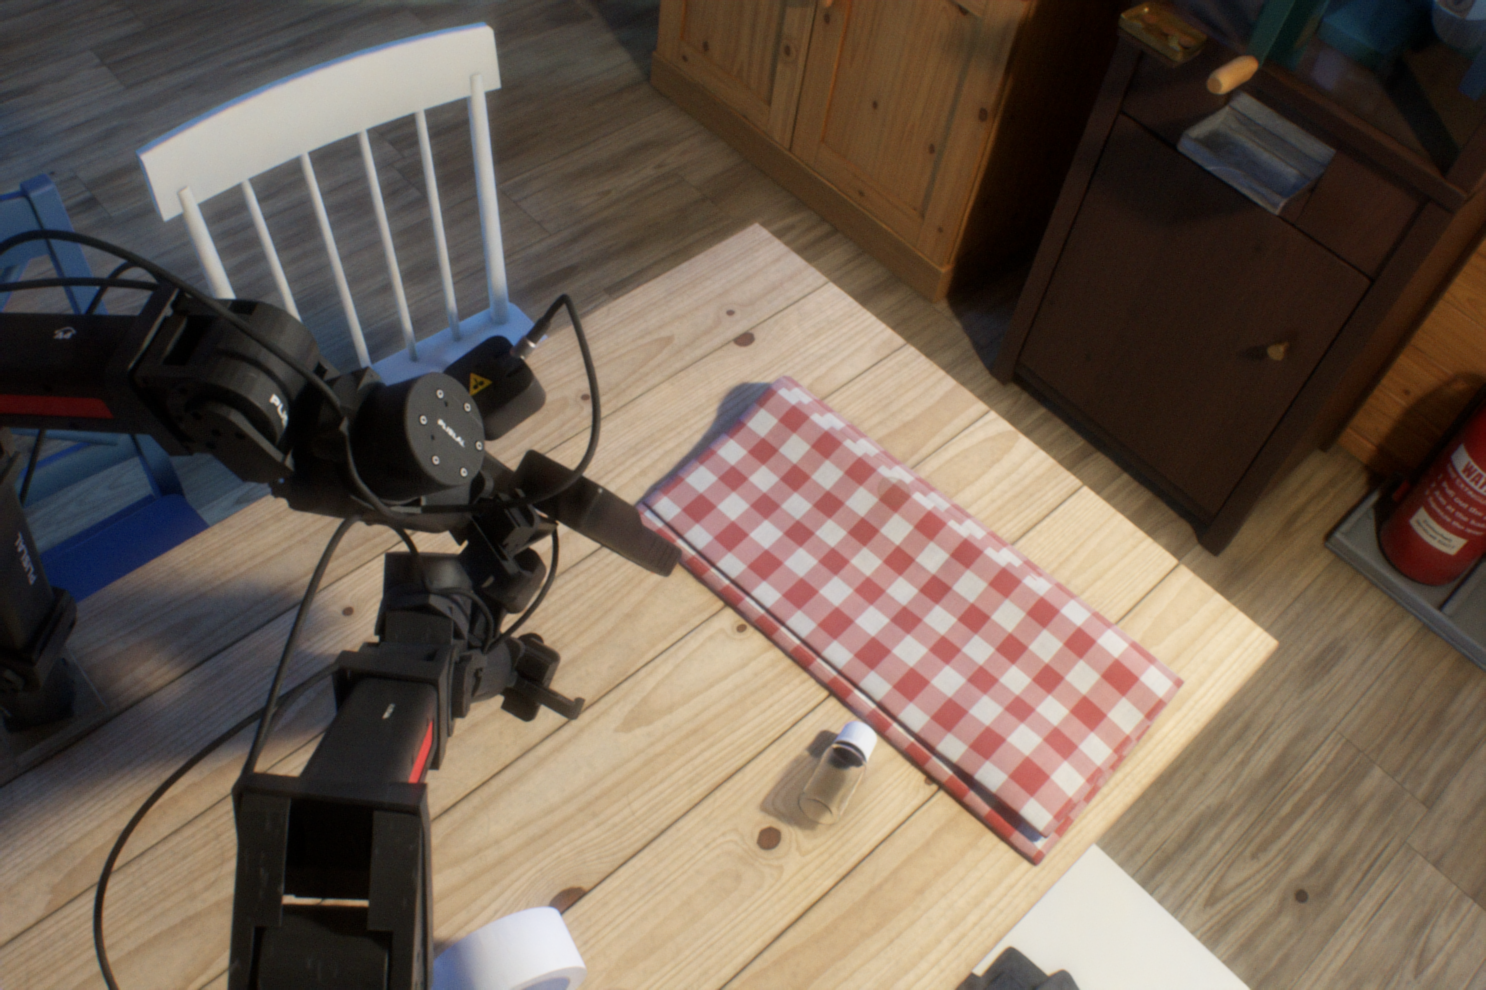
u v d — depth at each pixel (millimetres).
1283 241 1853
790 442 1301
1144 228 2032
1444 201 1631
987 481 1335
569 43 2996
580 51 2981
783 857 1065
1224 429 2109
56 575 1485
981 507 1313
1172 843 1917
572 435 1317
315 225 2538
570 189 2678
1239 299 1962
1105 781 1133
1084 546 1297
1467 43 1702
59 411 687
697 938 1017
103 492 2102
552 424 1321
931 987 1011
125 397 660
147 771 1051
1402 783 2019
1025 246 2718
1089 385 2294
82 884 988
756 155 2763
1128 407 2249
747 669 1171
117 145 2627
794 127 2637
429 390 673
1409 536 2211
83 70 2768
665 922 1022
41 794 1028
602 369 1374
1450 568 2200
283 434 686
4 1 2897
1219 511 2215
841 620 1199
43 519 2058
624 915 1022
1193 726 1181
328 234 1562
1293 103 1724
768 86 2639
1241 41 1770
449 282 1716
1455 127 1701
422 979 627
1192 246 1980
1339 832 1955
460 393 694
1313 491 2381
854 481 1273
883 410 1380
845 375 1406
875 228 2592
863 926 1036
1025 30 2107
